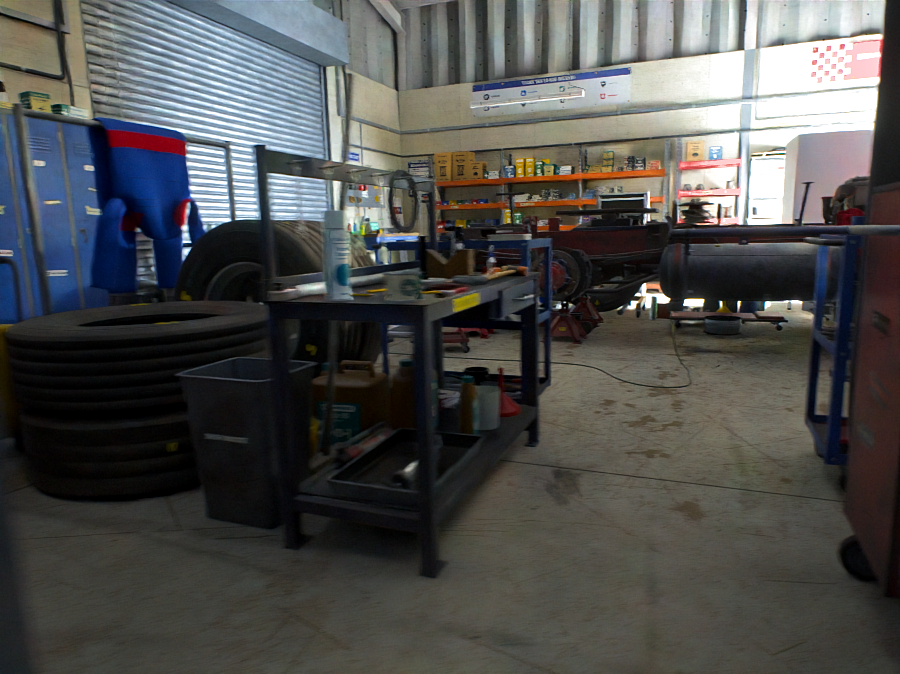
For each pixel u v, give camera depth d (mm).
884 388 1354
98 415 2200
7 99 4480
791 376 3790
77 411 2129
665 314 6289
